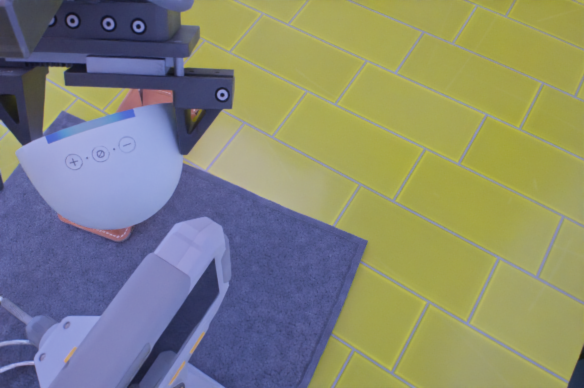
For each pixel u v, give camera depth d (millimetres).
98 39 274
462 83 596
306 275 494
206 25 655
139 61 279
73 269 507
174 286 221
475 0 656
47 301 493
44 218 534
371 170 549
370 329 473
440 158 552
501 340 464
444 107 582
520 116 573
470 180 539
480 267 496
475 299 482
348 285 488
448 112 579
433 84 598
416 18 646
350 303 484
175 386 303
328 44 632
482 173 542
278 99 597
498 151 553
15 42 179
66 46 273
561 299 478
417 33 634
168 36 281
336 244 507
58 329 327
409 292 487
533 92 587
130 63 280
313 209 531
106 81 280
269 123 582
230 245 511
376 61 617
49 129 585
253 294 488
